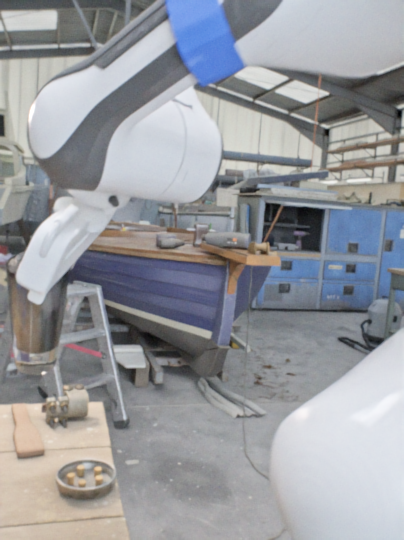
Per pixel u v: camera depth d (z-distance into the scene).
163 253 2.979
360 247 6.765
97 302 2.829
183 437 2.743
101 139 0.379
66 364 3.815
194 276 2.897
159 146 0.423
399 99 13.608
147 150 0.417
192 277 2.907
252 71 14.654
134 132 0.401
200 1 0.310
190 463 2.468
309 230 7.023
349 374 0.307
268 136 17.569
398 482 0.243
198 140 0.451
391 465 0.246
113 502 0.711
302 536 0.269
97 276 3.539
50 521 0.661
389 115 14.005
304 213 7.189
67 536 0.633
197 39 0.311
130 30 0.351
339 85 13.479
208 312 2.883
